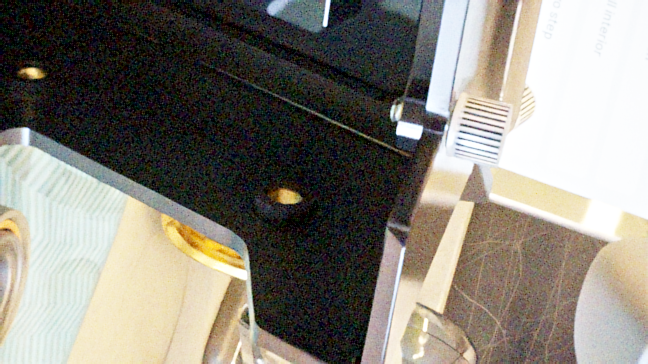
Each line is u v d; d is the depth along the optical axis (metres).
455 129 0.177
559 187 0.587
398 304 0.174
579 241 0.732
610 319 0.205
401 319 0.181
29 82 0.223
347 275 0.196
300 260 0.198
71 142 0.216
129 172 0.211
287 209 0.203
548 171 0.585
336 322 0.188
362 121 0.226
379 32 0.223
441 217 0.197
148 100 0.229
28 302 0.313
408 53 0.221
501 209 0.740
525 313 0.726
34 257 0.308
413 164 0.174
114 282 0.375
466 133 0.177
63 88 0.229
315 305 0.190
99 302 0.368
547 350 0.720
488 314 0.727
